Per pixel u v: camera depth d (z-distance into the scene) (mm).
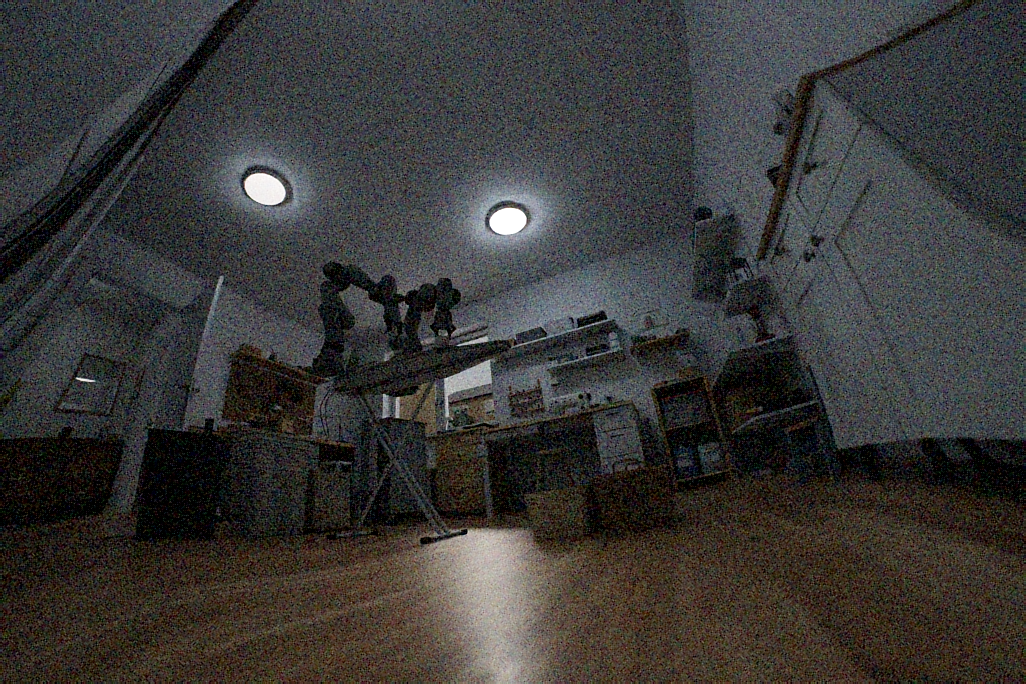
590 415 2858
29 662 330
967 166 372
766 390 2182
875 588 263
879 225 504
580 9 1592
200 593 480
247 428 2852
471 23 1635
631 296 3606
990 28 425
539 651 317
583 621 387
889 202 457
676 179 2863
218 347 3241
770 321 2124
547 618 417
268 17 1369
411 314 2387
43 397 2809
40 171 668
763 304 2176
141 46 489
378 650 332
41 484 2515
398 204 2850
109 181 1281
